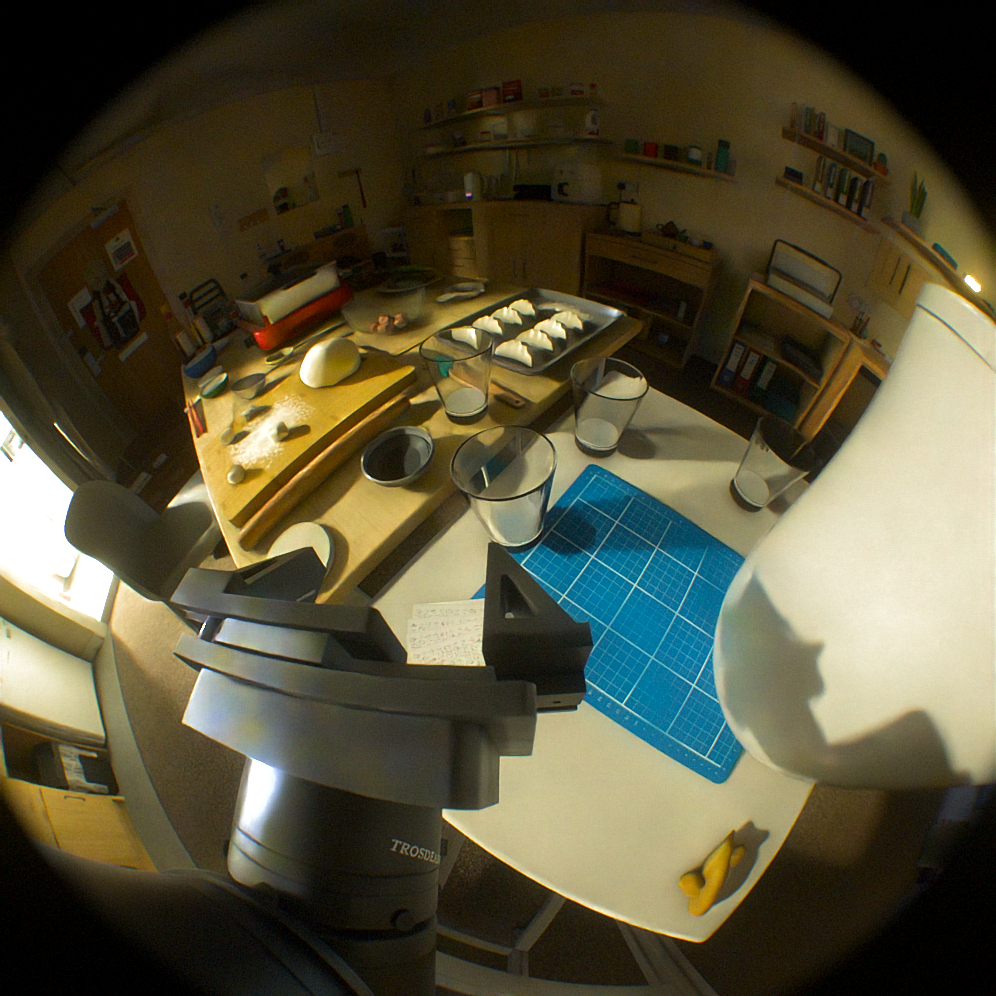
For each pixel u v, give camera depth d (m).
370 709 0.054
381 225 2.198
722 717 0.206
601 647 0.256
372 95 0.999
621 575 0.291
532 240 1.574
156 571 0.646
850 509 0.086
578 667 0.095
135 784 0.469
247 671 0.056
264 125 0.711
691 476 0.353
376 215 2.082
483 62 0.675
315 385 0.425
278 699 0.055
